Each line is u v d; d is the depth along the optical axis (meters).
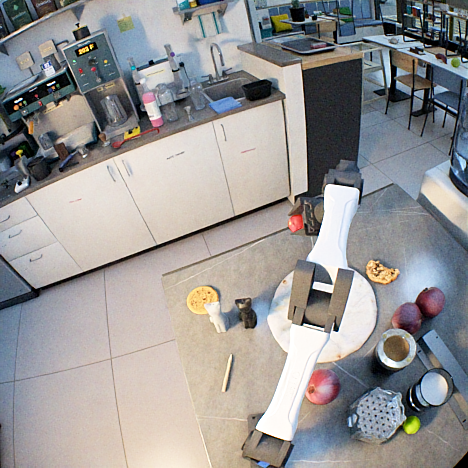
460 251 0.655
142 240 2.095
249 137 1.772
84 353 1.762
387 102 2.725
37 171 1.580
